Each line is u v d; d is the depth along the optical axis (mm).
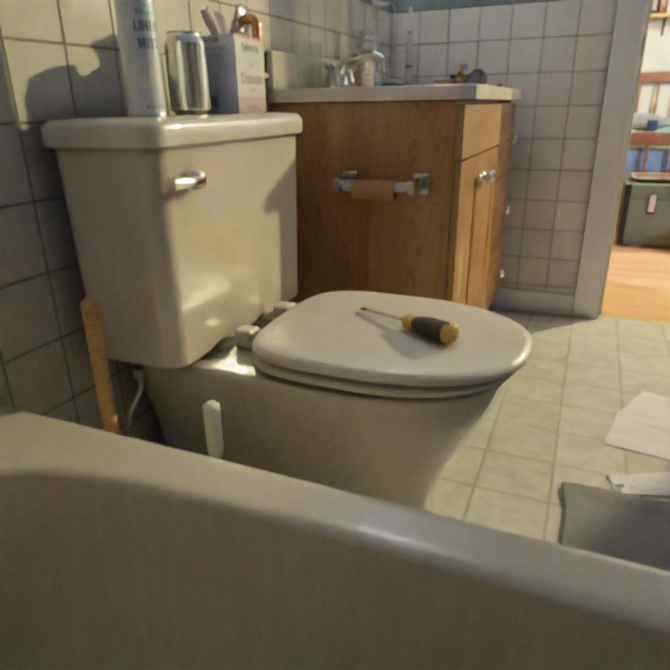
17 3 794
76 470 669
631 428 1469
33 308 883
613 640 476
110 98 967
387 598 555
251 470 662
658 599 482
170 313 875
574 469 1318
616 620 473
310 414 884
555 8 1934
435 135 1305
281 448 981
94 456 694
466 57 2090
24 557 692
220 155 916
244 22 1272
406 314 943
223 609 646
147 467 671
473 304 1737
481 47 2060
